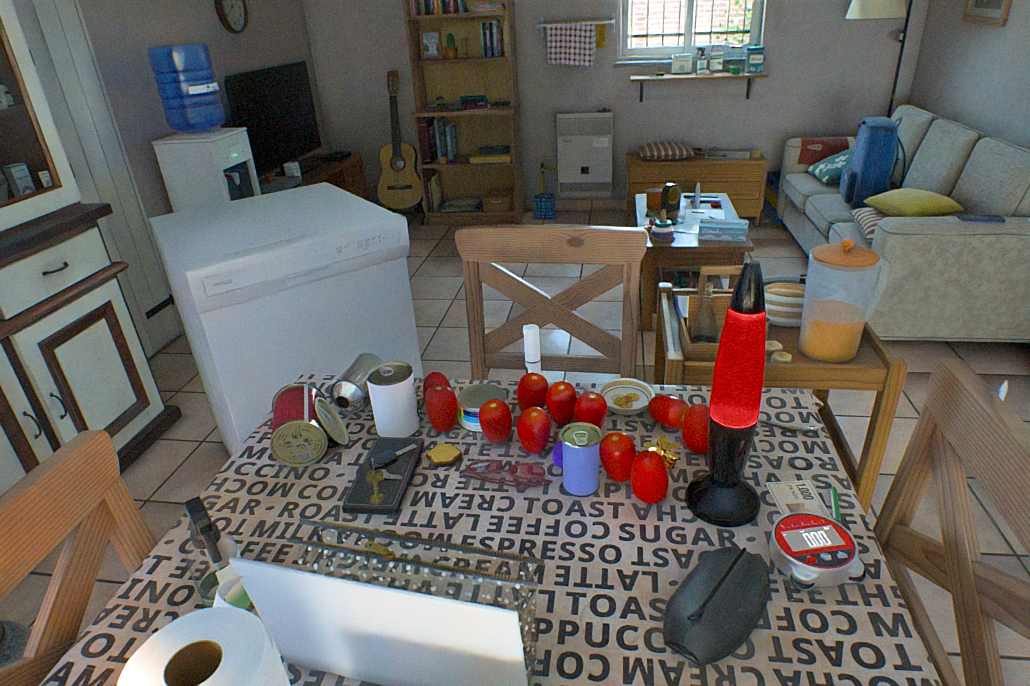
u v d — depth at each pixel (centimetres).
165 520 204.7
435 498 93.3
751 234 419.9
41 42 241.0
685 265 287.8
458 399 108.0
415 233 458.3
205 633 50.6
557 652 69.9
